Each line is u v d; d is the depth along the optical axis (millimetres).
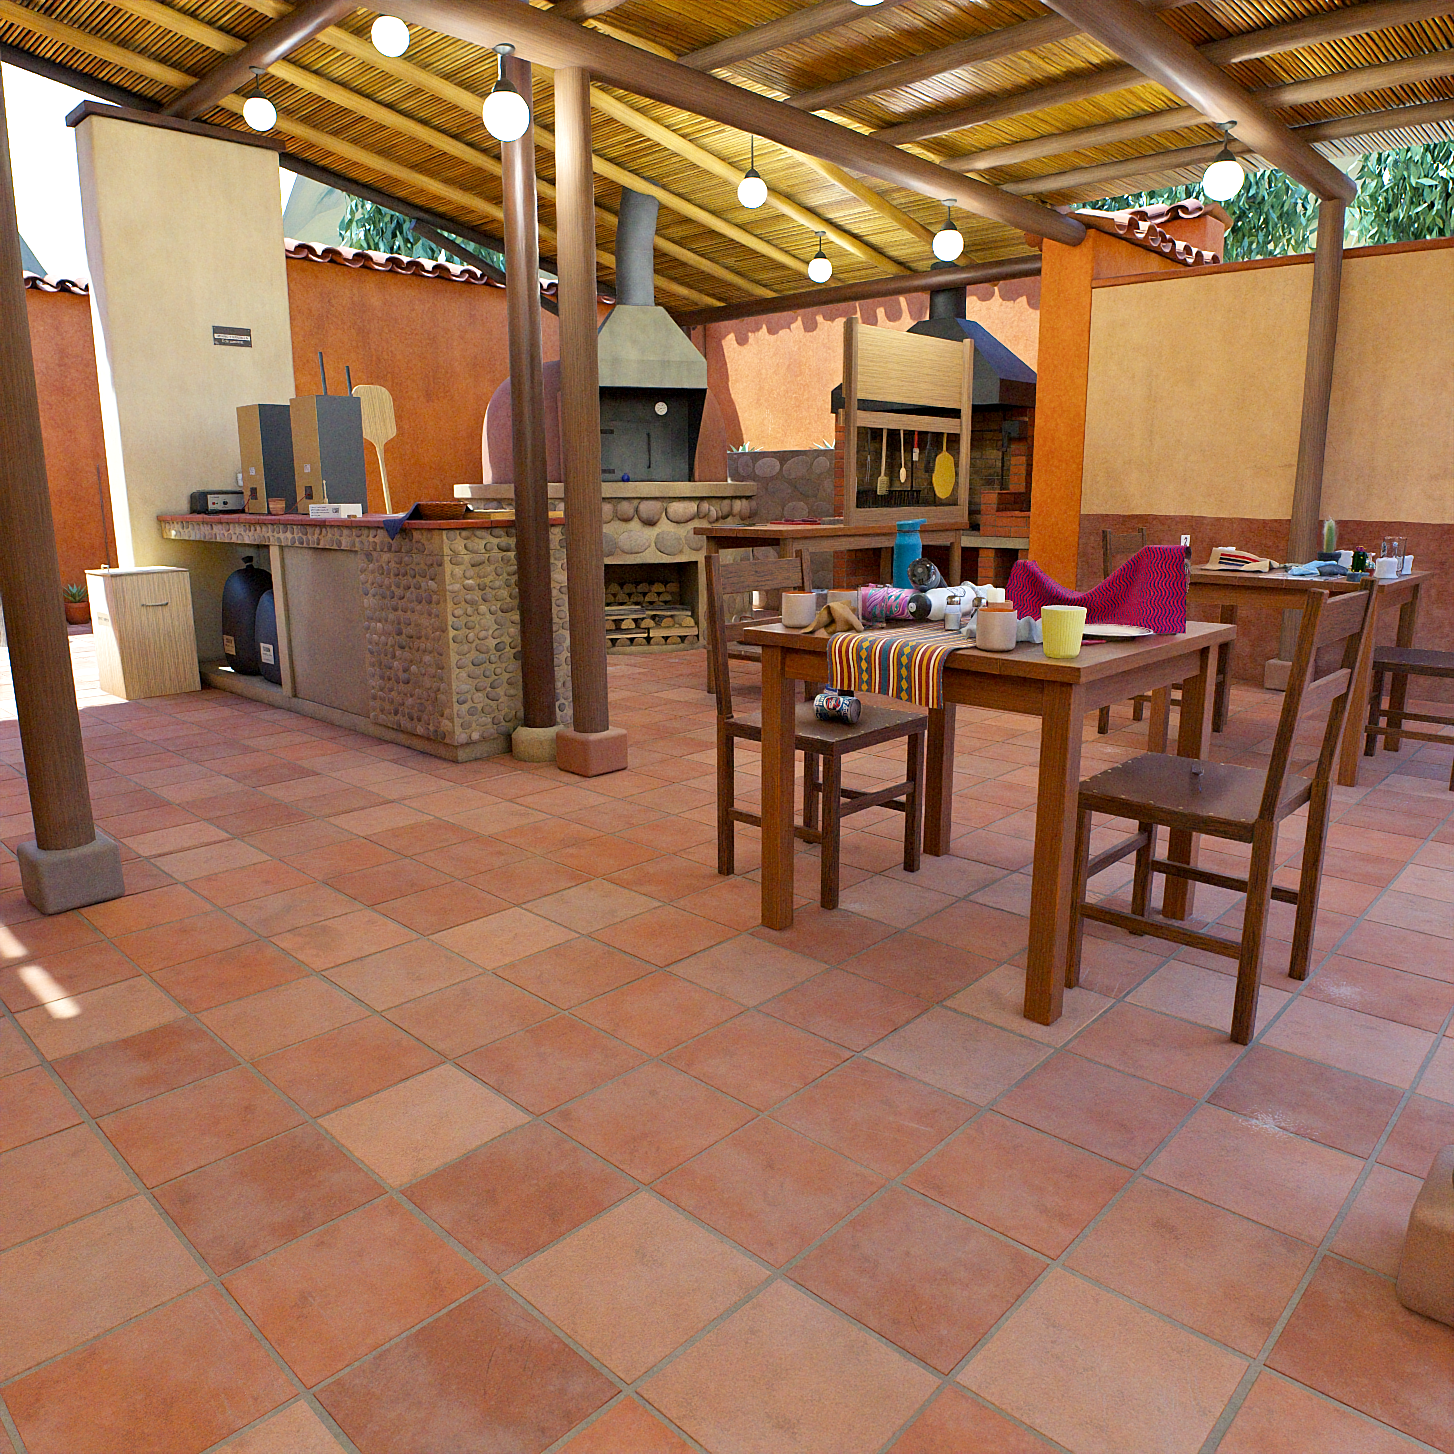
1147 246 6724
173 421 6069
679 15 3745
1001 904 2807
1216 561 4396
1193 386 5999
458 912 2771
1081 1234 1554
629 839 3351
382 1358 1327
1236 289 5754
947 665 2155
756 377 10502
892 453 8322
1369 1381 1269
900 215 6499
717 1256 1514
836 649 2311
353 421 5469
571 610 4011
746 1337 1365
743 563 2962
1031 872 3039
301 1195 1644
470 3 3229
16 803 3746
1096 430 6432
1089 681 2103
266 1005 2265
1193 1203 1613
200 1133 1802
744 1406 1257
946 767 3122
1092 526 6550
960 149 5270
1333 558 4108
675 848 3265
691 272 8284
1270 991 2301
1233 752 4399
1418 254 5142
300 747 4569
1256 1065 2002
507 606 4316
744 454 9534
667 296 8982
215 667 6184
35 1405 1239
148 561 6085
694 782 3998
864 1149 1765
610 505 6862
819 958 2494
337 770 4193
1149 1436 1204
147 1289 1436
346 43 5088
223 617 5919
